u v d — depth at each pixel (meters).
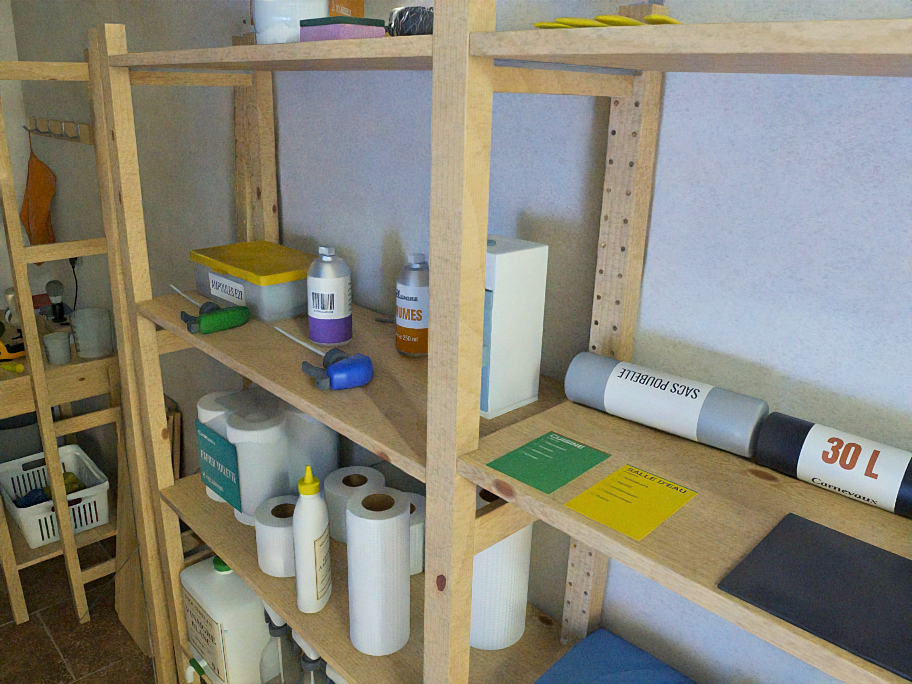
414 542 1.165
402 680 0.970
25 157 2.716
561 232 0.947
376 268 1.257
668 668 0.905
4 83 2.602
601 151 0.876
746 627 0.506
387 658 1.007
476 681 0.972
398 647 1.020
